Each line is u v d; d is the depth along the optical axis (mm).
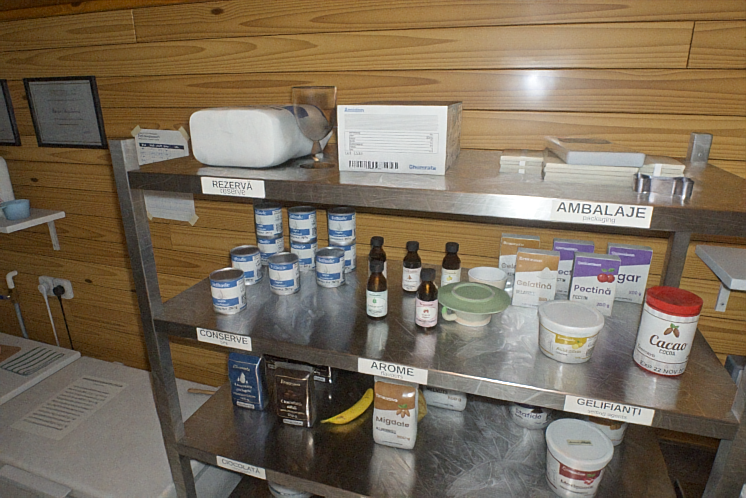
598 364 813
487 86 1108
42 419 1442
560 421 994
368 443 1097
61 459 1285
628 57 998
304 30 1206
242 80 1307
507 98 1103
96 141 1543
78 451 1315
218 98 1349
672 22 952
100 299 1792
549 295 1001
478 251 1245
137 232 922
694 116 992
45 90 1542
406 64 1152
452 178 789
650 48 979
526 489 965
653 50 979
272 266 1080
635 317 980
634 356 819
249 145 878
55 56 1492
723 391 734
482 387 782
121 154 871
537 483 979
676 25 952
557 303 876
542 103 1082
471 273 1100
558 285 1090
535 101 1085
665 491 952
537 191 689
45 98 1553
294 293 1104
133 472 1245
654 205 612
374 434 1091
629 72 1006
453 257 1273
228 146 893
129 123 1480
